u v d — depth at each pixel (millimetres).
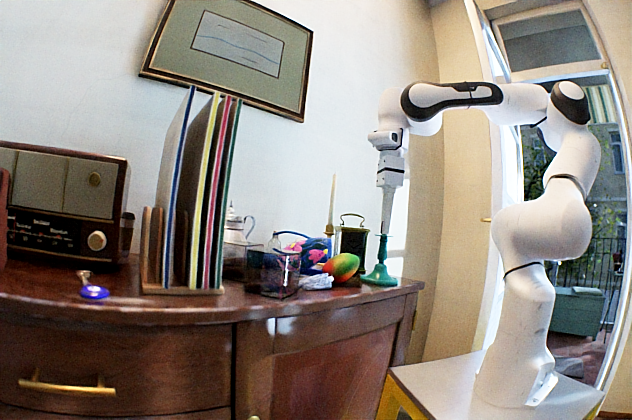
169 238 356
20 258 294
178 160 363
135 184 643
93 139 562
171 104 695
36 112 443
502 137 800
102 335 251
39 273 270
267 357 398
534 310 320
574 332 1559
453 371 469
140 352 280
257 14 830
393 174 644
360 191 1171
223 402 346
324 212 1046
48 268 306
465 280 1493
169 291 359
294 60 934
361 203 1175
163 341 301
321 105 1037
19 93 397
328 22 1068
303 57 959
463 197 1583
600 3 583
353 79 1155
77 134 531
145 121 652
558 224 278
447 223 1662
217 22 742
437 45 1781
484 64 818
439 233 1666
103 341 250
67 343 218
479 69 1492
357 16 1196
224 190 408
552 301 313
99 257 383
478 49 834
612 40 607
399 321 628
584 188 313
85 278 318
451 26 1659
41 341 194
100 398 232
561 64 1053
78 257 355
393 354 626
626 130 704
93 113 555
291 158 953
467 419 294
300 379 440
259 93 851
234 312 355
